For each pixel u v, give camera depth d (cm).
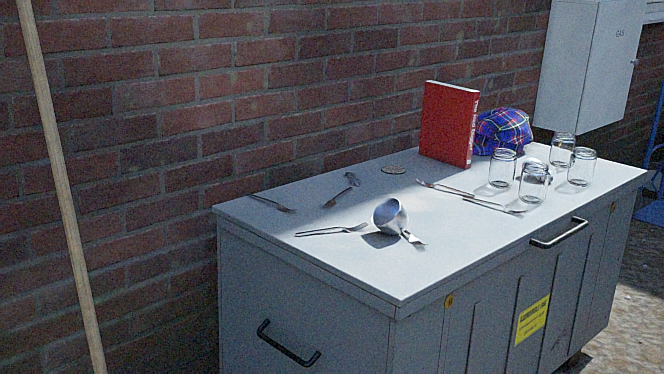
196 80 164.2
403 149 233.8
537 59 284.5
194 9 158.0
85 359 164.0
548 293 180.8
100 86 146.8
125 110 152.5
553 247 174.4
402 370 135.9
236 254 164.6
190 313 184.3
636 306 258.5
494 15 251.4
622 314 252.4
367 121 215.6
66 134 144.3
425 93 206.1
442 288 135.5
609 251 206.9
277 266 153.3
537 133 303.9
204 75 165.4
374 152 222.3
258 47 174.7
